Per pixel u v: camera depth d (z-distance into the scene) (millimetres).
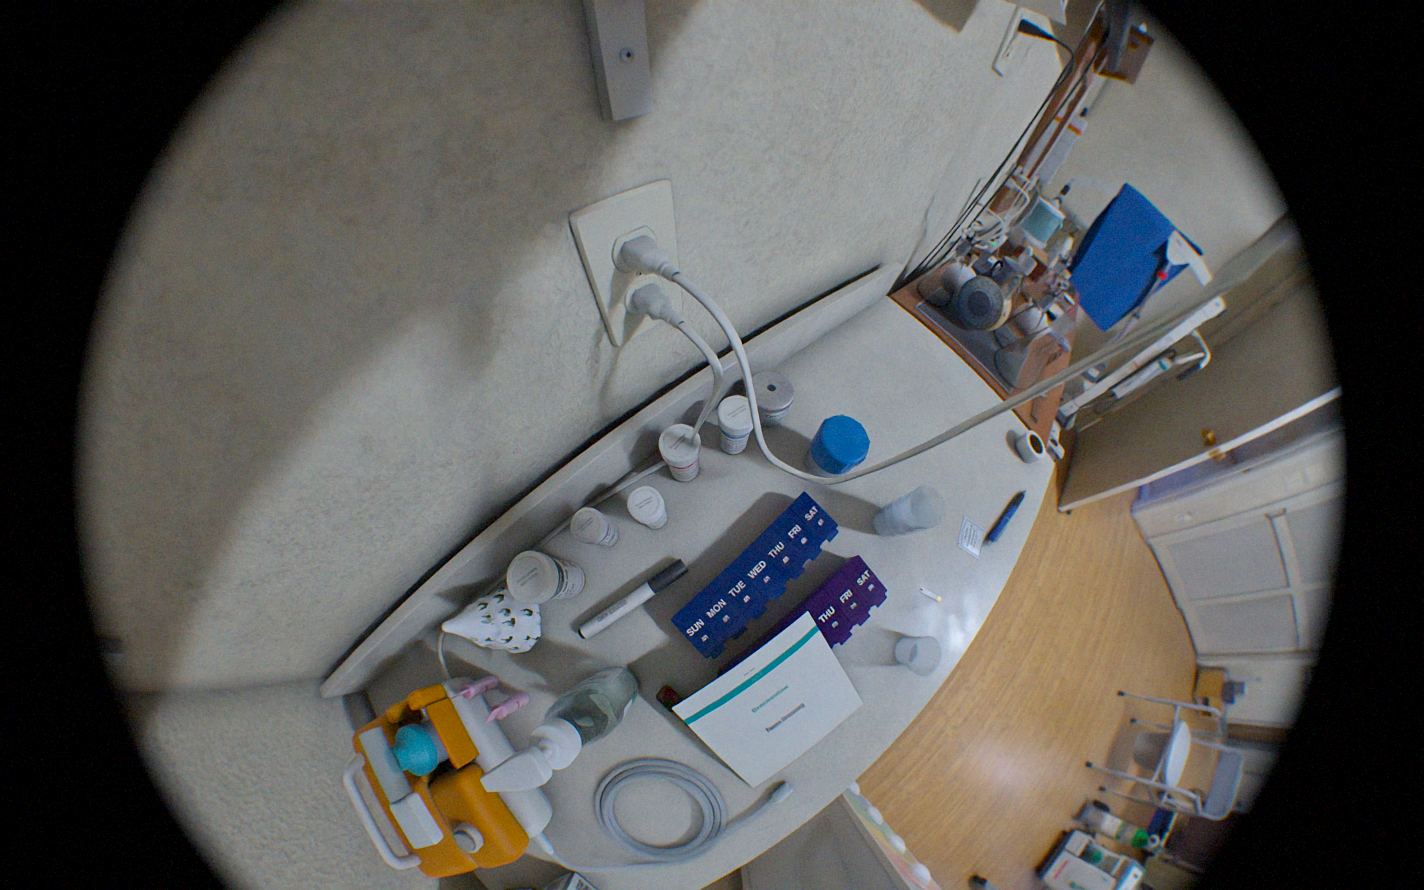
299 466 96
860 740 242
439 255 98
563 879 162
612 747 242
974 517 327
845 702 252
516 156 87
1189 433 486
